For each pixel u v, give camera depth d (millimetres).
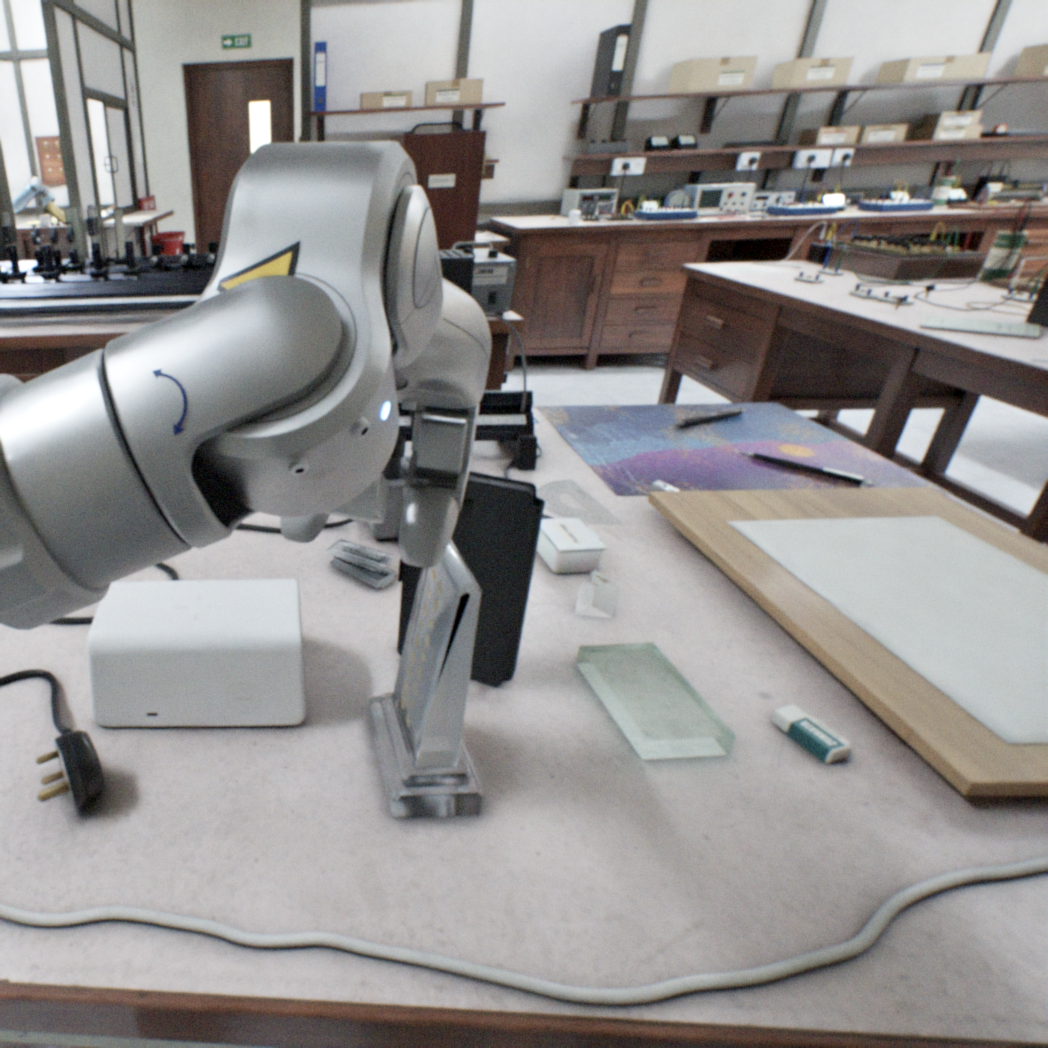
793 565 622
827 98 4099
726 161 4087
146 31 6742
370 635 594
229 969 353
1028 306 1918
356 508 262
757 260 4188
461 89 4007
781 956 348
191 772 468
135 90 5834
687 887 383
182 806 444
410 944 361
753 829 413
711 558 656
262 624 490
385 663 561
